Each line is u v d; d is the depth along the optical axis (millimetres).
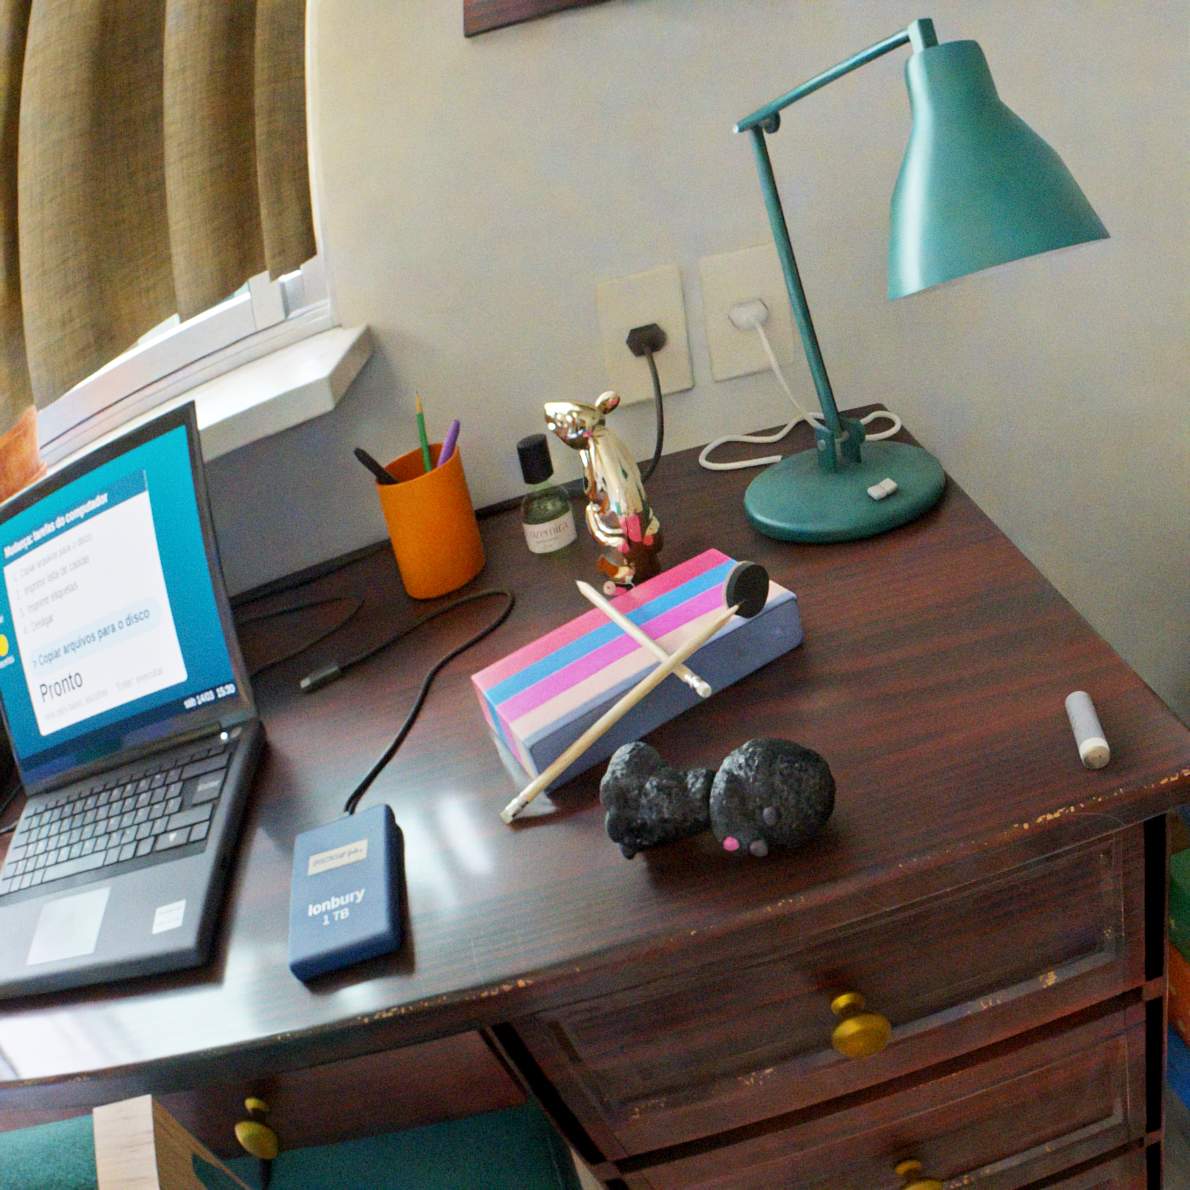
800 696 591
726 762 465
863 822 505
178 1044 298
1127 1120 748
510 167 714
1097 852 597
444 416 781
